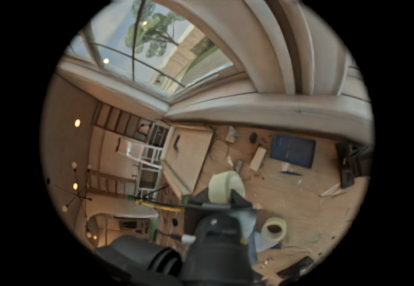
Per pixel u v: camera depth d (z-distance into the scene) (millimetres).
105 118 2173
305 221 163
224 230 64
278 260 128
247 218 96
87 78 292
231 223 83
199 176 678
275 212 276
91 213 983
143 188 2952
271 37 69
